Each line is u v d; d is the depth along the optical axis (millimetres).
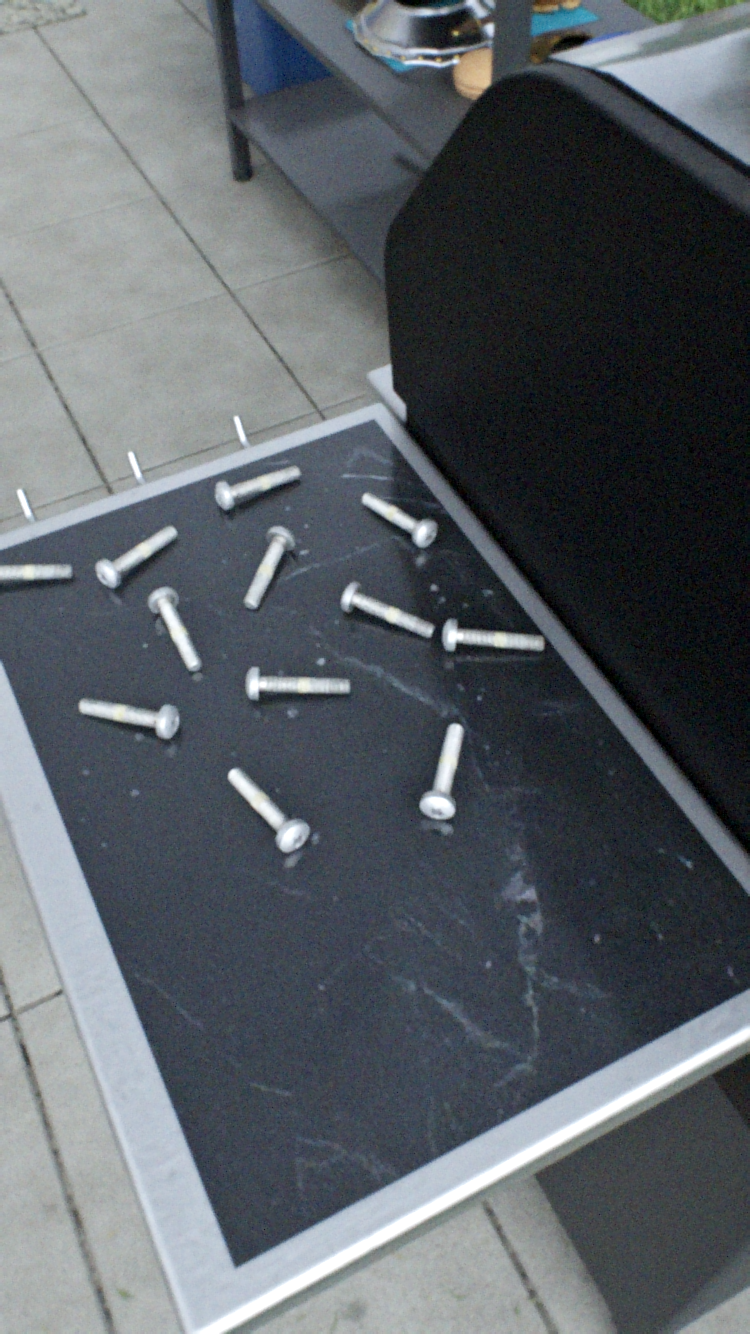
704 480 442
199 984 483
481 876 510
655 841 518
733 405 409
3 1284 1203
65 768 552
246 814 533
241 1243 421
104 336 2221
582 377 495
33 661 594
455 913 499
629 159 411
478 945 490
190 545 643
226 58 2352
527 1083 453
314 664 587
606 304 458
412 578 622
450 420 640
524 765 546
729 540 442
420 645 593
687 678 510
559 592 597
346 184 2235
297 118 2404
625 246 432
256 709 571
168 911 504
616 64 435
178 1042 468
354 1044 465
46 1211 1246
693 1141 726
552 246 478
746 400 402
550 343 509
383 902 504
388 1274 1197
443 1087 453
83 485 1961
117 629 606
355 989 479
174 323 2240
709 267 393
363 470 677
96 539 648
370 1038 466
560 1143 442
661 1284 904
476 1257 1204
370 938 493
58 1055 1351
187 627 605
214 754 555
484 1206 1238
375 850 520
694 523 459
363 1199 429
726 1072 640
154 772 549
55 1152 1289
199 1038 468
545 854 516
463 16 1860
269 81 2686
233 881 512
